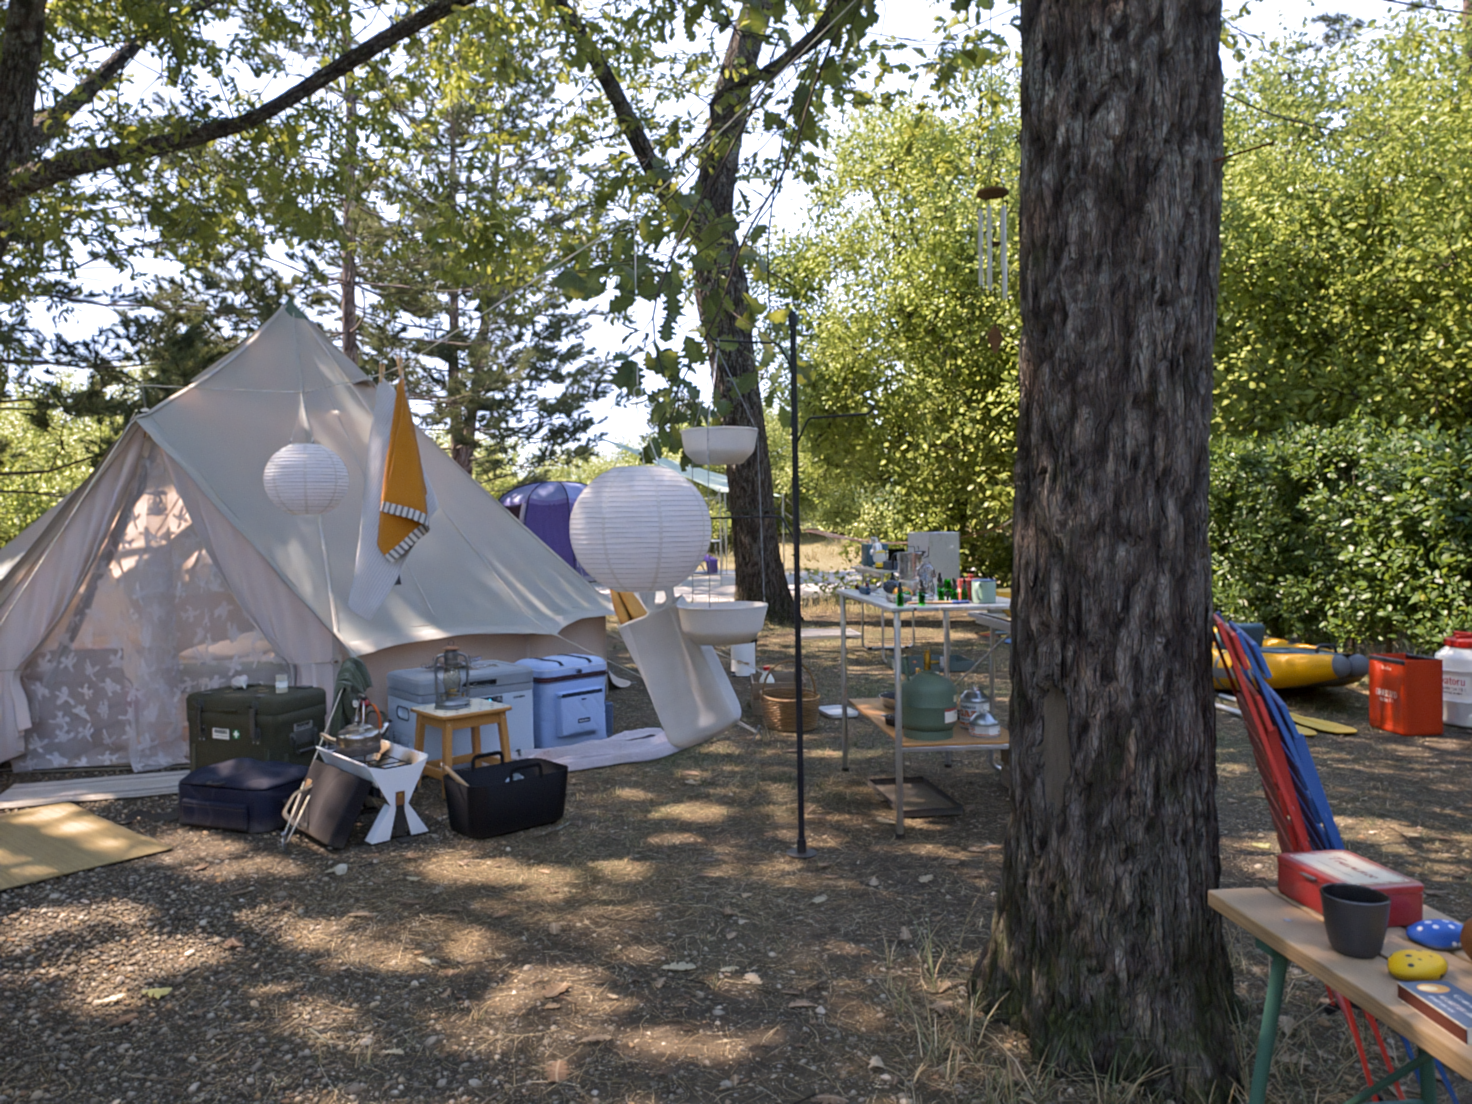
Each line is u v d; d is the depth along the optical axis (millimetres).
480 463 17986
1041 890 2066
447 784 3623
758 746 4955
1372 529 6687
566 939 2680
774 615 10896
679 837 3533
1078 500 1981
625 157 7587
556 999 2338
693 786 4222
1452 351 9049
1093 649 1974
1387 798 3861
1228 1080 1885
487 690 4594
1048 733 2075
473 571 5606
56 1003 2364
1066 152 1984
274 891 3083
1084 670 1973
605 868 3231
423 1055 2103
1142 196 1934
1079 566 1985
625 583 2788
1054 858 2040
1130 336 1945
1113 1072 1945
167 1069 2073
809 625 10550
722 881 3080
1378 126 8983
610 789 4192
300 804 3675
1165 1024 1902
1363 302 10100
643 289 4390
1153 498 1941
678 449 3941
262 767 3795
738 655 7214
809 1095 1929
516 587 5749
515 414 18304
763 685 5410
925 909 2836
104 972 2516
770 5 10365
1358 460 7043
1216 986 1950
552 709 4911
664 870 3184
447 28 8599
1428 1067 1595
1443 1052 1198
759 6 4154
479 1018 2246
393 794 3549
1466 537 5936
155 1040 2185
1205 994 1918
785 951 2579
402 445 3483
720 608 3078
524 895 3001
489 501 6475
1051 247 1997
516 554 6168
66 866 3321
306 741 4169
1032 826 2097
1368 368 9998
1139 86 1935
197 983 2466
